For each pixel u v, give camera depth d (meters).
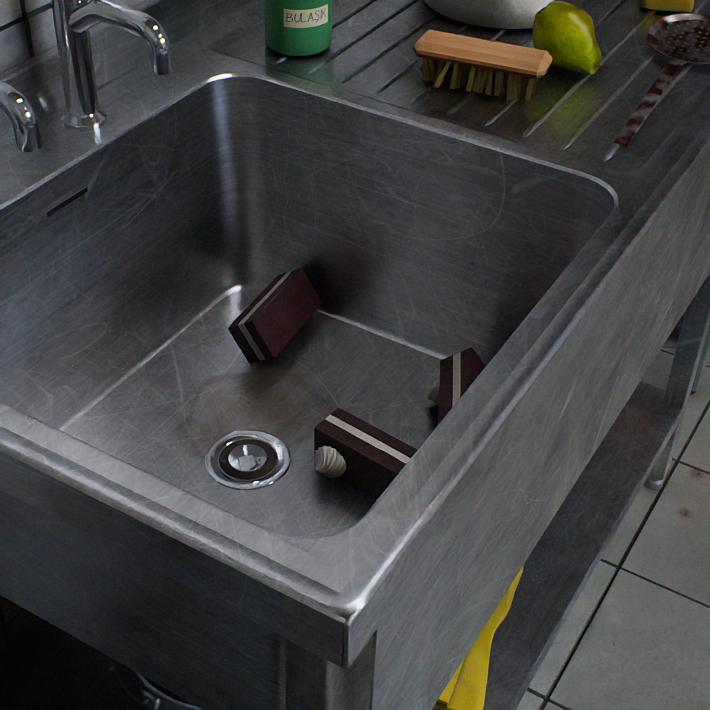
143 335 1.333
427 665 0.948
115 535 0.804
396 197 1.286
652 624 1.841
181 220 1.327
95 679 1.496
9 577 1.039
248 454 1.225
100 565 0.929
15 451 0.820
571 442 1.145
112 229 1.223
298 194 1.358
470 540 0.928
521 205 1.206
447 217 1.263
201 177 1.335
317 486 1.196
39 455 0.817
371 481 1.173
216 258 1.416
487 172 1.208
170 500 0.789
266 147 1.347
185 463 1.217
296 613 0.737
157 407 1.284
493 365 0.913
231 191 1.384
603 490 1.787
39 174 1.118
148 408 1.282
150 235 1.285
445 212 1.261
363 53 1.368
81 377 1.257
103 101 1.240
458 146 1.210
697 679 1.763
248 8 1.444
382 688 0.852
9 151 1.151
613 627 1.834
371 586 0.735
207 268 1.406
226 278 1.446
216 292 1.440
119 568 0.915
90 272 1.214
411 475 0.815
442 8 1.439
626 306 1.148
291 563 0.749
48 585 1.005
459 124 1.224
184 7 1.346
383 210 1.305
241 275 1.455
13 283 1.118
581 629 1.828
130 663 1.009
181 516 0.778
